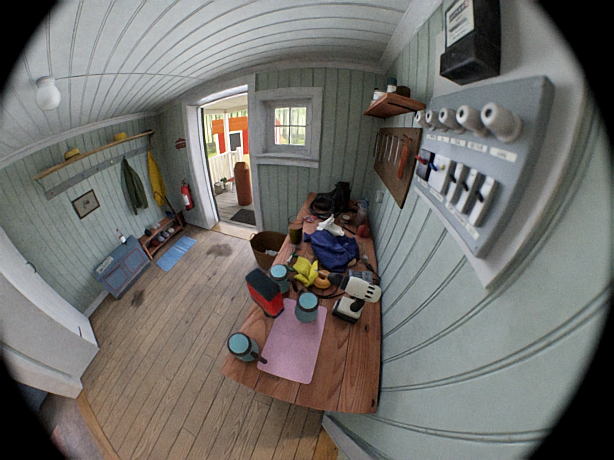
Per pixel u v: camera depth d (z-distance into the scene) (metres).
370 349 0.417
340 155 1.272
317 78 0.927
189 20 0.200
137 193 1.401
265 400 0.669
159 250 1.846
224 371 0.337
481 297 0.125
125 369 0.447
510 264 0.081
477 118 0.099
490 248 0.119
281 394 0.299
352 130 1.116
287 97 1.084
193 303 1.295
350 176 1.350
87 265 0.698
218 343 1.014
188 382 0.640
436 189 0.266
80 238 0.619
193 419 0.400
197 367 0.777
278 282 0.586
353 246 0.832
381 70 0.720
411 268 0.432
